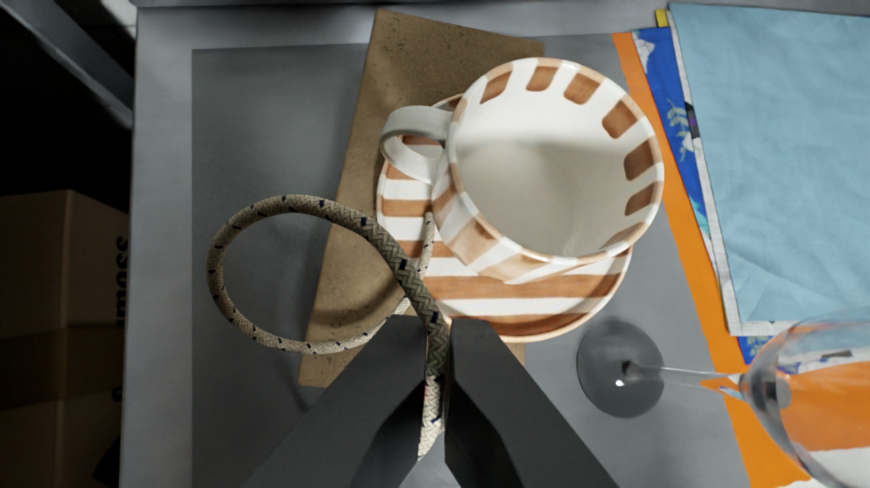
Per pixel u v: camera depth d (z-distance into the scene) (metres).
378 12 0.229
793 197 0.266
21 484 0.234
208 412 0.193
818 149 0.280
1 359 0.248
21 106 0.364
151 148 0.225
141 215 0.215
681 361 0.231
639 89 0.279
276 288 0.213
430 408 0.088
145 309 0.203
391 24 0.228
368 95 0.214
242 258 0.214
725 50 0.293
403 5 0.273
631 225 0.143
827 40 0.310
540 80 0.159
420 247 0.190
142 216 0.215
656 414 0.221
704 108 0.277
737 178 0.265
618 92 0.150
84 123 0.402
